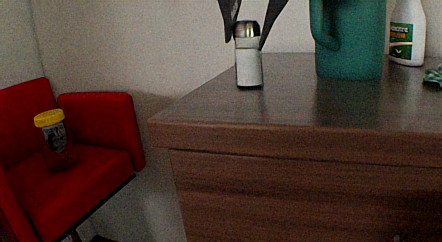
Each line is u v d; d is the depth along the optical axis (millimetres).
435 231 210
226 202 279
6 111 750
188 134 251
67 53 876
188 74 750
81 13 792
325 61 354
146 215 1052
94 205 664
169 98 801
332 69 348
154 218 1042
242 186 264
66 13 812
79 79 900
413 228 217
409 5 382
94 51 831
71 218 590
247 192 265
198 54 717
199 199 290
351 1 298
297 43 621
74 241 801
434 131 179
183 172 282
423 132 180
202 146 250
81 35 825
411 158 188
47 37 883
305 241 265
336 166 223
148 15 720
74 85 920
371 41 314
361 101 257
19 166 733
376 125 200
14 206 448
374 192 219
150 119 262
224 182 269
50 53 906
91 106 804
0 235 504
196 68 735
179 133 254
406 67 404
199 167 273
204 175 274
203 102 297
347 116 223
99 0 752
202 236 312
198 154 267
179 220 995
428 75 299
